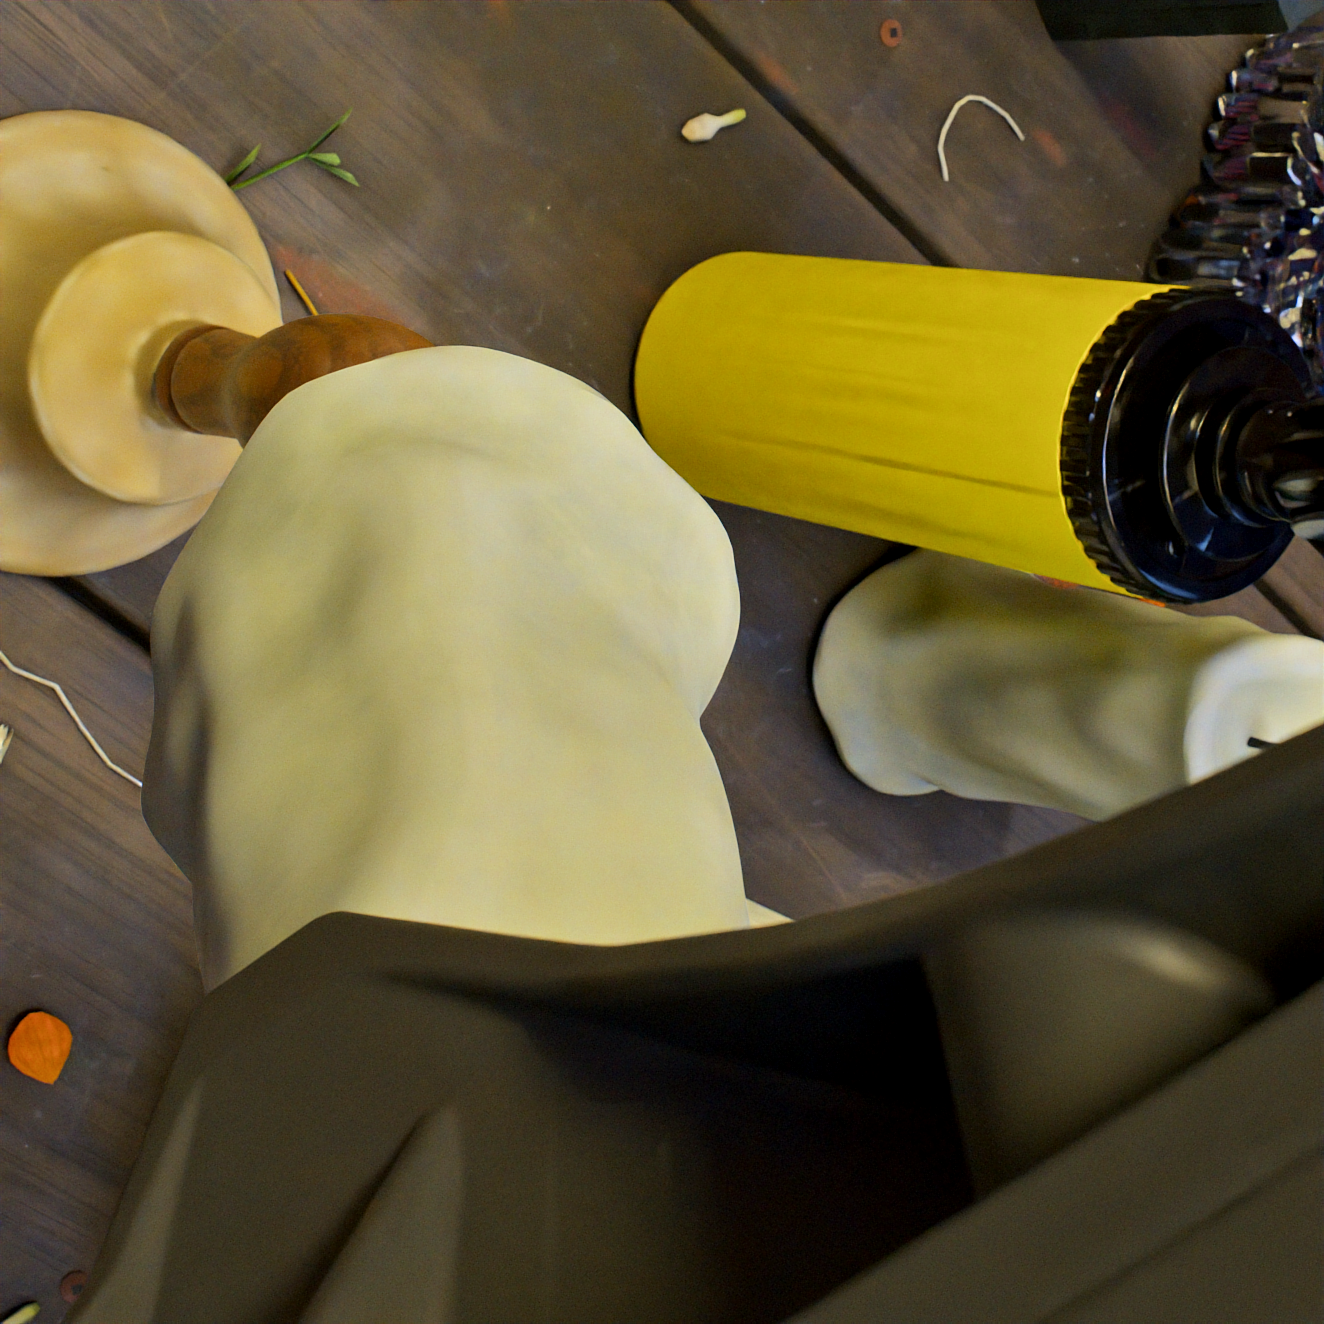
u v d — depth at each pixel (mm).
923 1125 98
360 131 478
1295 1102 62
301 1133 129
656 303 518
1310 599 634
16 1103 444
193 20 457
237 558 225
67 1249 451
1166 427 395
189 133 458
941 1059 93
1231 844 77
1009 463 412
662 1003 107
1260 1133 62
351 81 476
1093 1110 75
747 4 528
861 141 546
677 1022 108
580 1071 116
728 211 527
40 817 446
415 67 484
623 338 514
